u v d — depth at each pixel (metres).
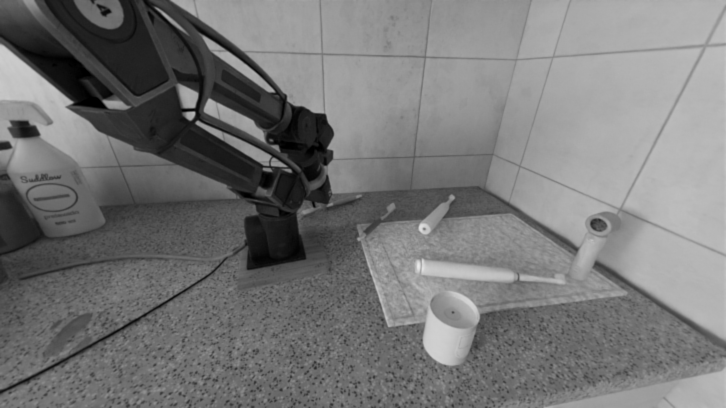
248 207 0.664
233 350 0.320
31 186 0.480
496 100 0.712
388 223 0.595
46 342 0.326
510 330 0.352
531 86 0.632
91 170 0.623
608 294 0.408
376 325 0.356
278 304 0.386
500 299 0.396
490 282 0.428
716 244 0.352
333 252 0.501
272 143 0.460
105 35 0.171
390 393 0.280
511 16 0.626
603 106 0.479
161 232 0.554
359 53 0.607
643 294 0.436
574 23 0.522
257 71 0.301
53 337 0.332
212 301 0.389
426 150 0.743
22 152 0.464
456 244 0.524
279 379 0.291
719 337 0.354
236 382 0.287
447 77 0.664
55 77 0.202
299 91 0.622
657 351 0.328
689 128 0.371
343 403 0.270
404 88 0.658
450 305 0.318
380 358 0.314
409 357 0.316
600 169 0.490
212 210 0.647
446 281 0.429
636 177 0.436
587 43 0.499
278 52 0.580
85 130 0.585
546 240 0.542
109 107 0.223
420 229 0.544
